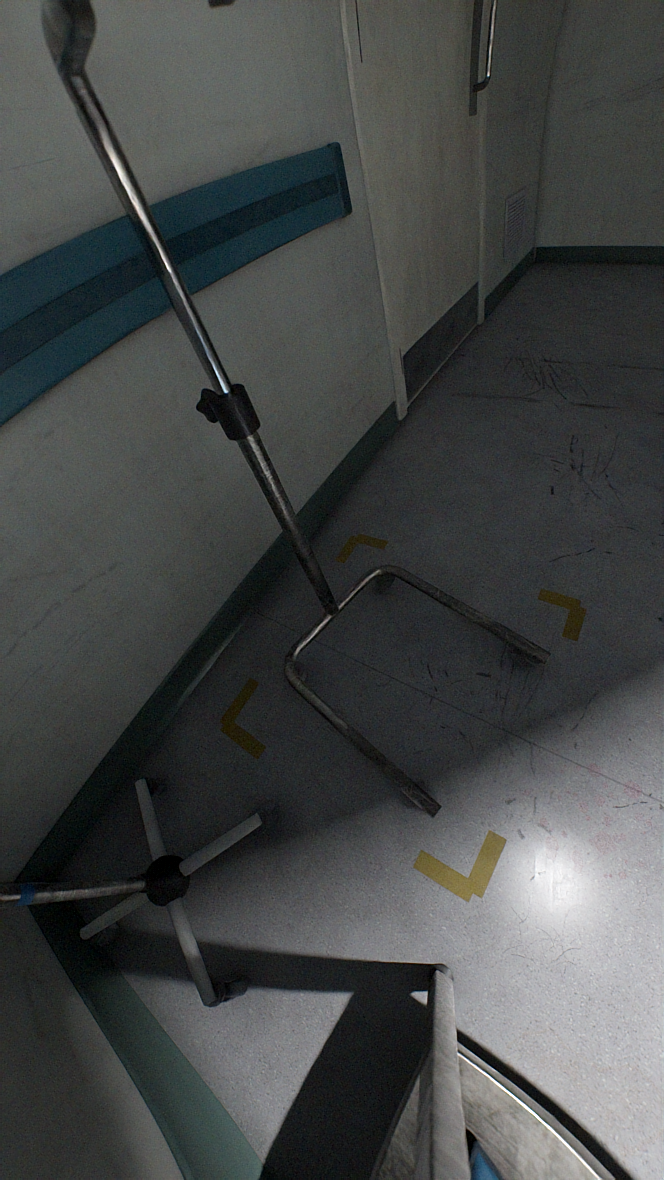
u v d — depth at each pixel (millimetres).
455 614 926
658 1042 433
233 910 672
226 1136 466
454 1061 309
